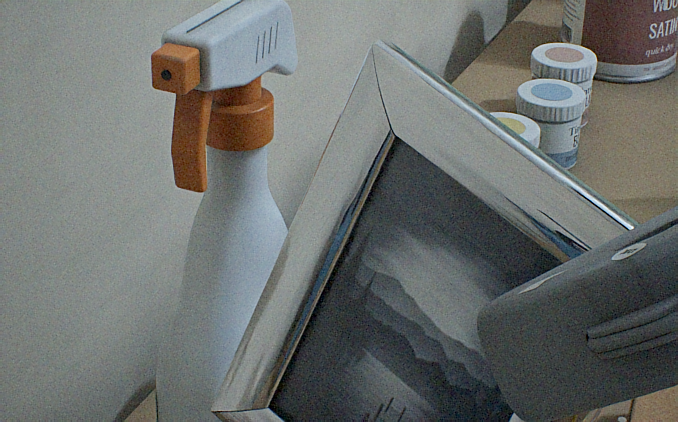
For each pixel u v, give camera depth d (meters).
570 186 0.500
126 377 0.859
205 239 0.660
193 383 0.661
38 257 0.742
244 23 0.611
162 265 0.870
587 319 0.376
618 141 1.134
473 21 1.326
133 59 0.786
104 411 0.843
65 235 0.761
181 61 0.577
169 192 0.858
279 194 1.007
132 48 0.782
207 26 0.602
